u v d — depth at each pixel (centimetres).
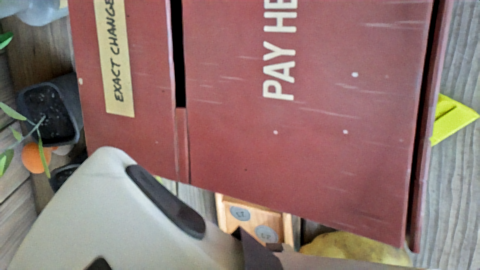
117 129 21.7
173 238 9.3
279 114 16.1
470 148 29.4
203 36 17.0
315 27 14.3
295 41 14.9
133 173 11.3
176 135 19.6
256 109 16.6
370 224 15.4
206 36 16.9
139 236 9.8
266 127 16.6
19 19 53.9
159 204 10.2
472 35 27.4
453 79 28.6
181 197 46.4
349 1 13.5
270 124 16.4
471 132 29.0
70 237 11.1
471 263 31.7
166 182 47.2
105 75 21.0
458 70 28.3
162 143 20.1
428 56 13.0
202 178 19.3
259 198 17.8
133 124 20.9
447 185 30.8
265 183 17.4
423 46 12.7
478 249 31.1
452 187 30.7
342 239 34.5
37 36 52.8
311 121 15.4
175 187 46.9
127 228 10.1
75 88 46.4
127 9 18.9
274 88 15.9
